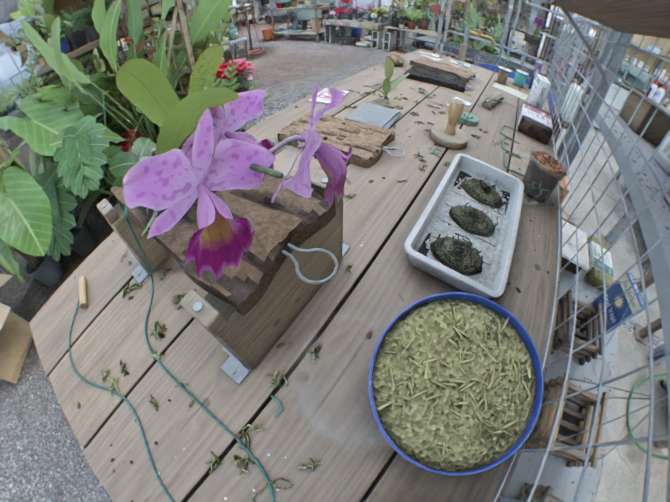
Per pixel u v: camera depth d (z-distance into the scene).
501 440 0.173
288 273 0.250
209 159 0.098
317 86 0.087
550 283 0.335
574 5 0.187
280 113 0.644
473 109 0.693
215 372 0.276
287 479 0.209
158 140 0.147
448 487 0.195
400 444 0.180
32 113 0.735
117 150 1.363
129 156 1.110
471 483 0.194
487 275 0.344
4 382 0.832
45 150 0.766
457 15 2.105
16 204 0.679
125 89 0.123
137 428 0.224
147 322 0.309
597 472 0.315
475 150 0.544
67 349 0.271
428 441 0.179
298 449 0.229
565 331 0.488
